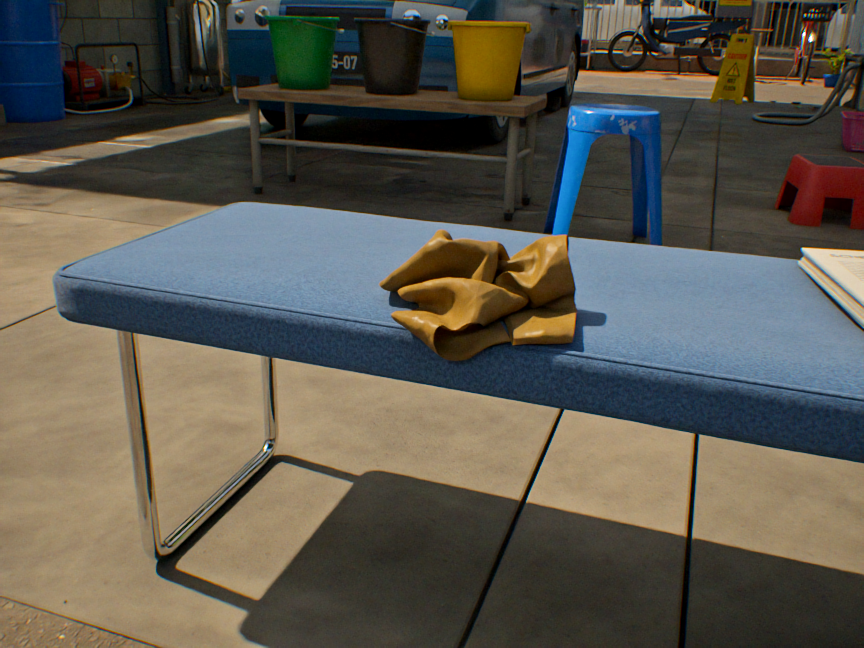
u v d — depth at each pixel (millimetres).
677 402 698
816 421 662
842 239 2824
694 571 1098
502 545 1154
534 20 5064
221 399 1549
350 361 800
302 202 3193
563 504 1242
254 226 1083
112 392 1566
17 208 2979
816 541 1168
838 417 655
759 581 1081
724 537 1172
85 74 5686
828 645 972
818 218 2985
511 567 1096
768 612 1024
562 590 1055
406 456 1365
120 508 1204
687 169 4089
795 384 670
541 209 3154
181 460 1336
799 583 1079
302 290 833
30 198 3114
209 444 1387
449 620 997
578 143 2428
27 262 2344
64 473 1290
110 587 1039
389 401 1558
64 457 1336
